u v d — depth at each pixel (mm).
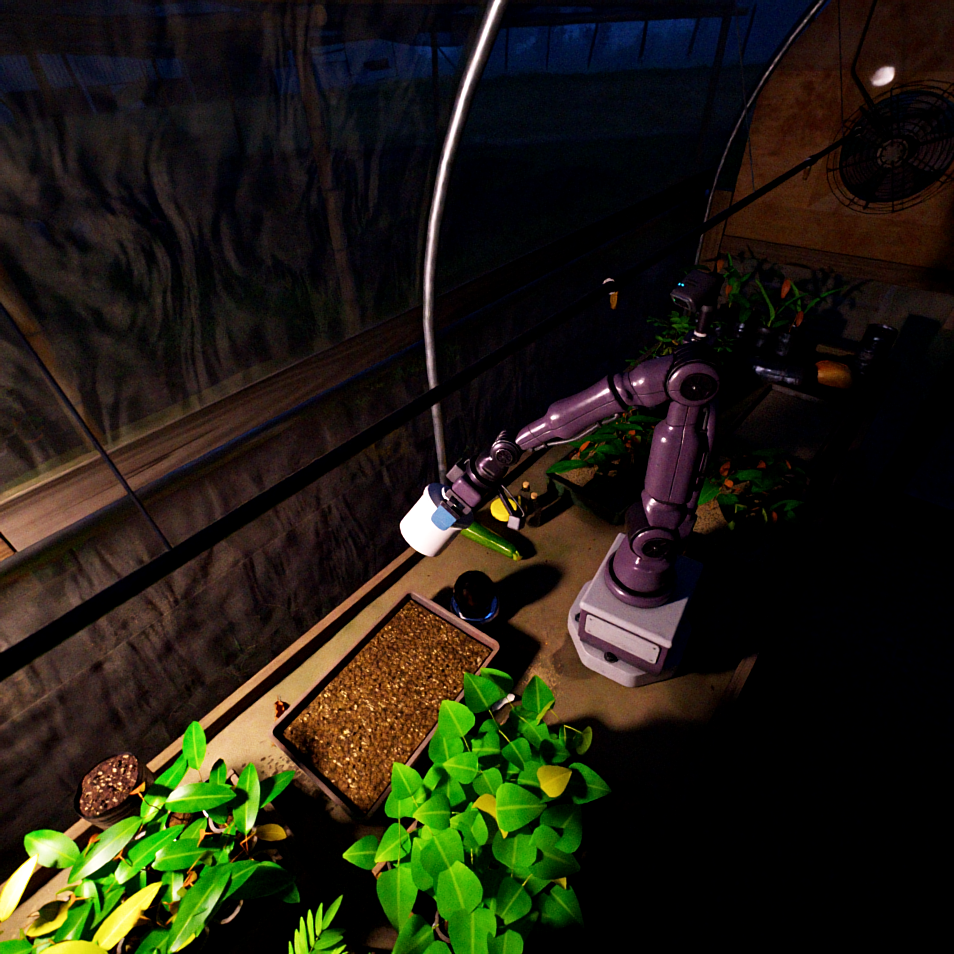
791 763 1629
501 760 751
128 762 786
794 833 1491
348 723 945
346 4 2854
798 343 1897
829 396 1760
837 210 1859
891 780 1582
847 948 1305
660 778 898
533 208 6065
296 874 739
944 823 1494
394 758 896
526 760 721
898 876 1408
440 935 644
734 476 1315
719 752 1663
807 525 1327
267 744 968
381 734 927
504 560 1280
